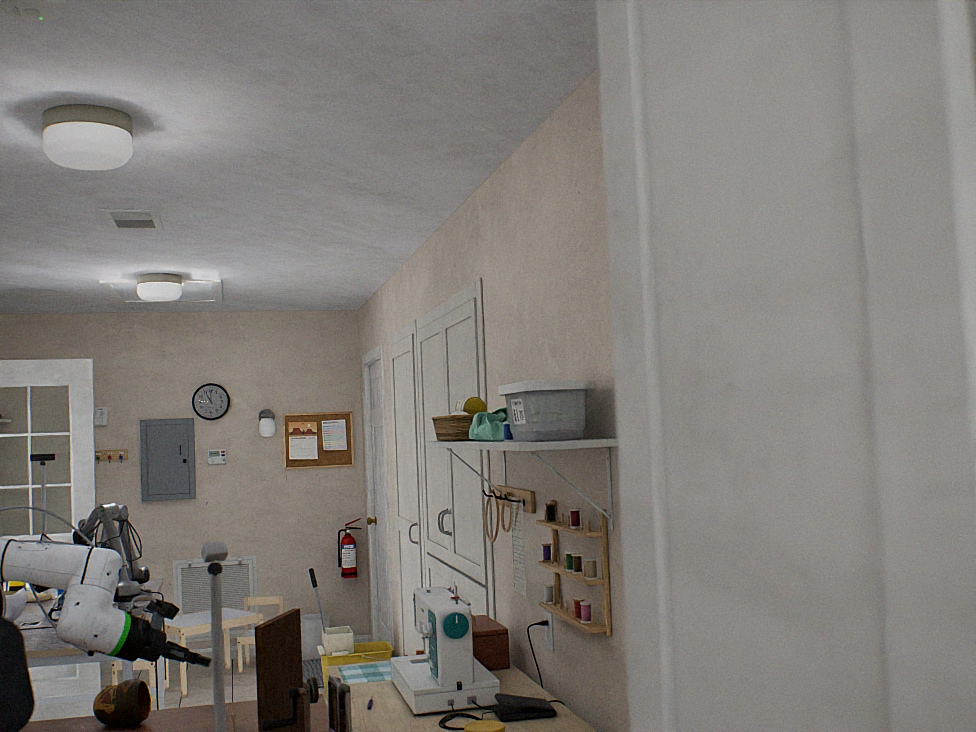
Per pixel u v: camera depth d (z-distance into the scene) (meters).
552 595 2.817
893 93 0.469
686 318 0.712
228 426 6.851
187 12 2.032
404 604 5.436
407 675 2.825
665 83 0.735
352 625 6.978
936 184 0.442
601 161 2.453
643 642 0.781
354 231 4.357
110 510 4.146
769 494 0.606
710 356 0.677
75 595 2.151
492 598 3.564
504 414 2.827
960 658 0.434
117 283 5.398
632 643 0.803
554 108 2.772
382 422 6.334
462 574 4.012
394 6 2.055
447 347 4.186
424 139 3.019
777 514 0.598
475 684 2.715
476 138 3.032
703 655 0.697
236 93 2.535
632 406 0.792
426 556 4.727
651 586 0.763
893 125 0.470
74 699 5.032
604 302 2.459
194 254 4.728
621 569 2.391
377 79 2.483
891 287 0.476
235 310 6.878
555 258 2.818
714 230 0.667
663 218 0.745
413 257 4.972
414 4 2.049
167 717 2.772
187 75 2.390
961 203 0.431
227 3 2.000
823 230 0.544
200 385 6.821
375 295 6.292
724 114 0.649
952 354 0.436
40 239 4.213
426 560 4.730
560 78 2.531
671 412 0.740
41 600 4.588
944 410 0.442
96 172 3.210
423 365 4.720
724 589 0.665
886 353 0.481
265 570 6.849
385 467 5.984
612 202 0.822
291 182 3.463
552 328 2.860
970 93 0.437
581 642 2.681
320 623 6.675
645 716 0.779
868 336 0.507
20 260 4.667
